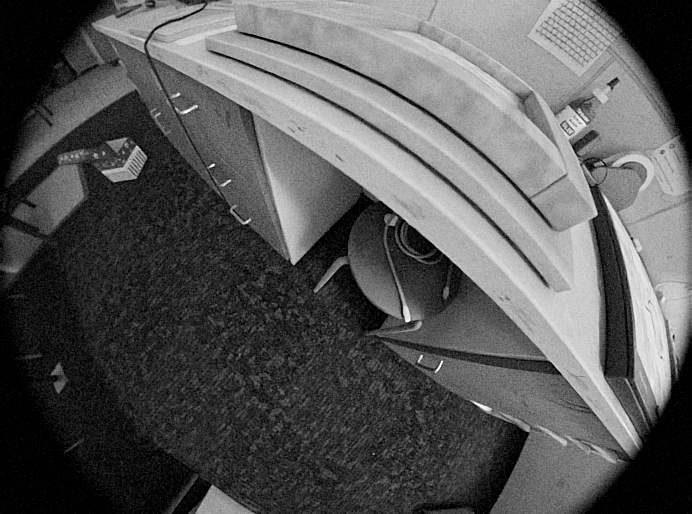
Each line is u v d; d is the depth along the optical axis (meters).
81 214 0.642
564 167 0.067
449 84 0.077
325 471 0.551
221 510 0.341
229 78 0.115
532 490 0.403
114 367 0.485
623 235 0.157
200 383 0.586
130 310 0.597
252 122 0.212
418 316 0.374
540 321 0.094
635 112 0.136
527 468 0.510
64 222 0.588
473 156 0.095
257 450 0.536
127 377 0.492
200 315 0.686
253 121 0.213
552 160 0.068
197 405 0.548
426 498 0.539
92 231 0.640
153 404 0.490
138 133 0.926
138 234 0.720
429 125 0.096
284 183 0.366
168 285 0.688
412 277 0.400
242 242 0.840
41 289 0.432
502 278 0.098
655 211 0.183
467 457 0.646
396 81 0.093
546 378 0.158
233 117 0.202
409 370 0.785
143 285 0.653
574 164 0.082
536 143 0.069
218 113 0.218
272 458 0.535
